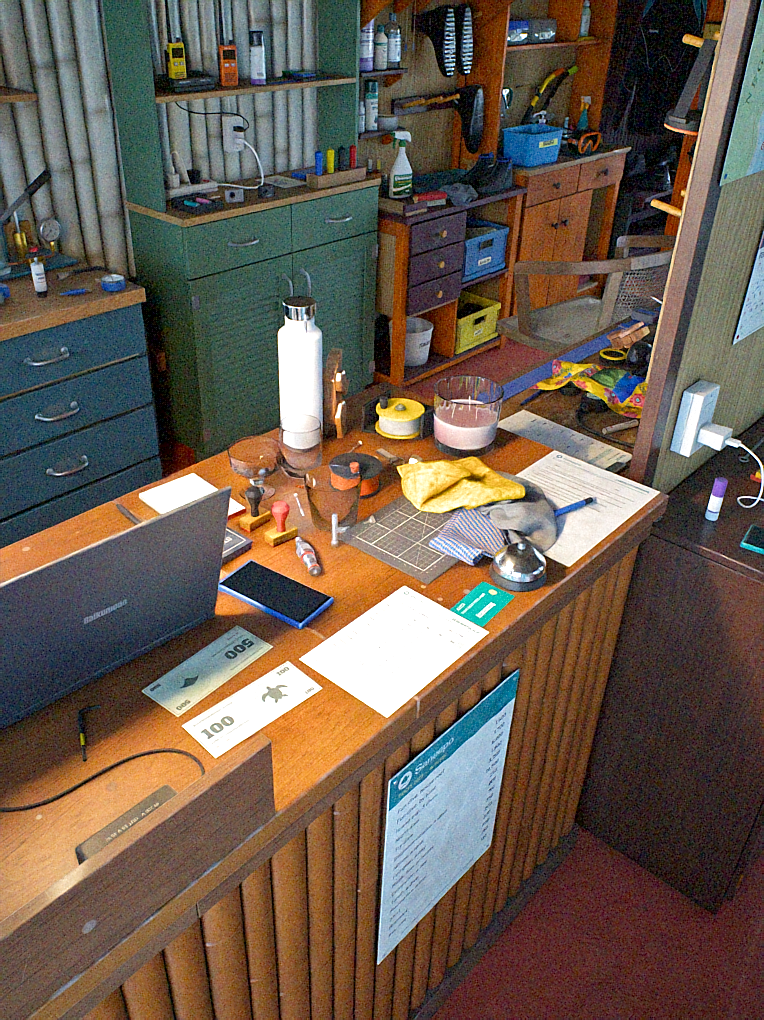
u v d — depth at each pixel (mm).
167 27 2766
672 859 1880
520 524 1337
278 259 3235
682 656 1651
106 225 3052
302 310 1412
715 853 1789
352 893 1190
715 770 1705
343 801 1069
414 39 3755
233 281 3116
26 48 2631
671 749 1760
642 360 2187
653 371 1458
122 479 2715
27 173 2789
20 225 2777
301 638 1144
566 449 1869
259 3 3154
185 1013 980
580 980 1735
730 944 1808
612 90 5142
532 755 1541
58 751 972
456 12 3727
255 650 1121
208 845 838
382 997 1445
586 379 2047
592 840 2010
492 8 3813
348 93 3384
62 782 937
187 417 3320
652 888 1911
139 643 1084
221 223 2979
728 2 1190
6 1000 705
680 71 4600
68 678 1024
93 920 750
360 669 1097
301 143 3553
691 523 1590
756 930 1836
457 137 4189
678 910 1869
